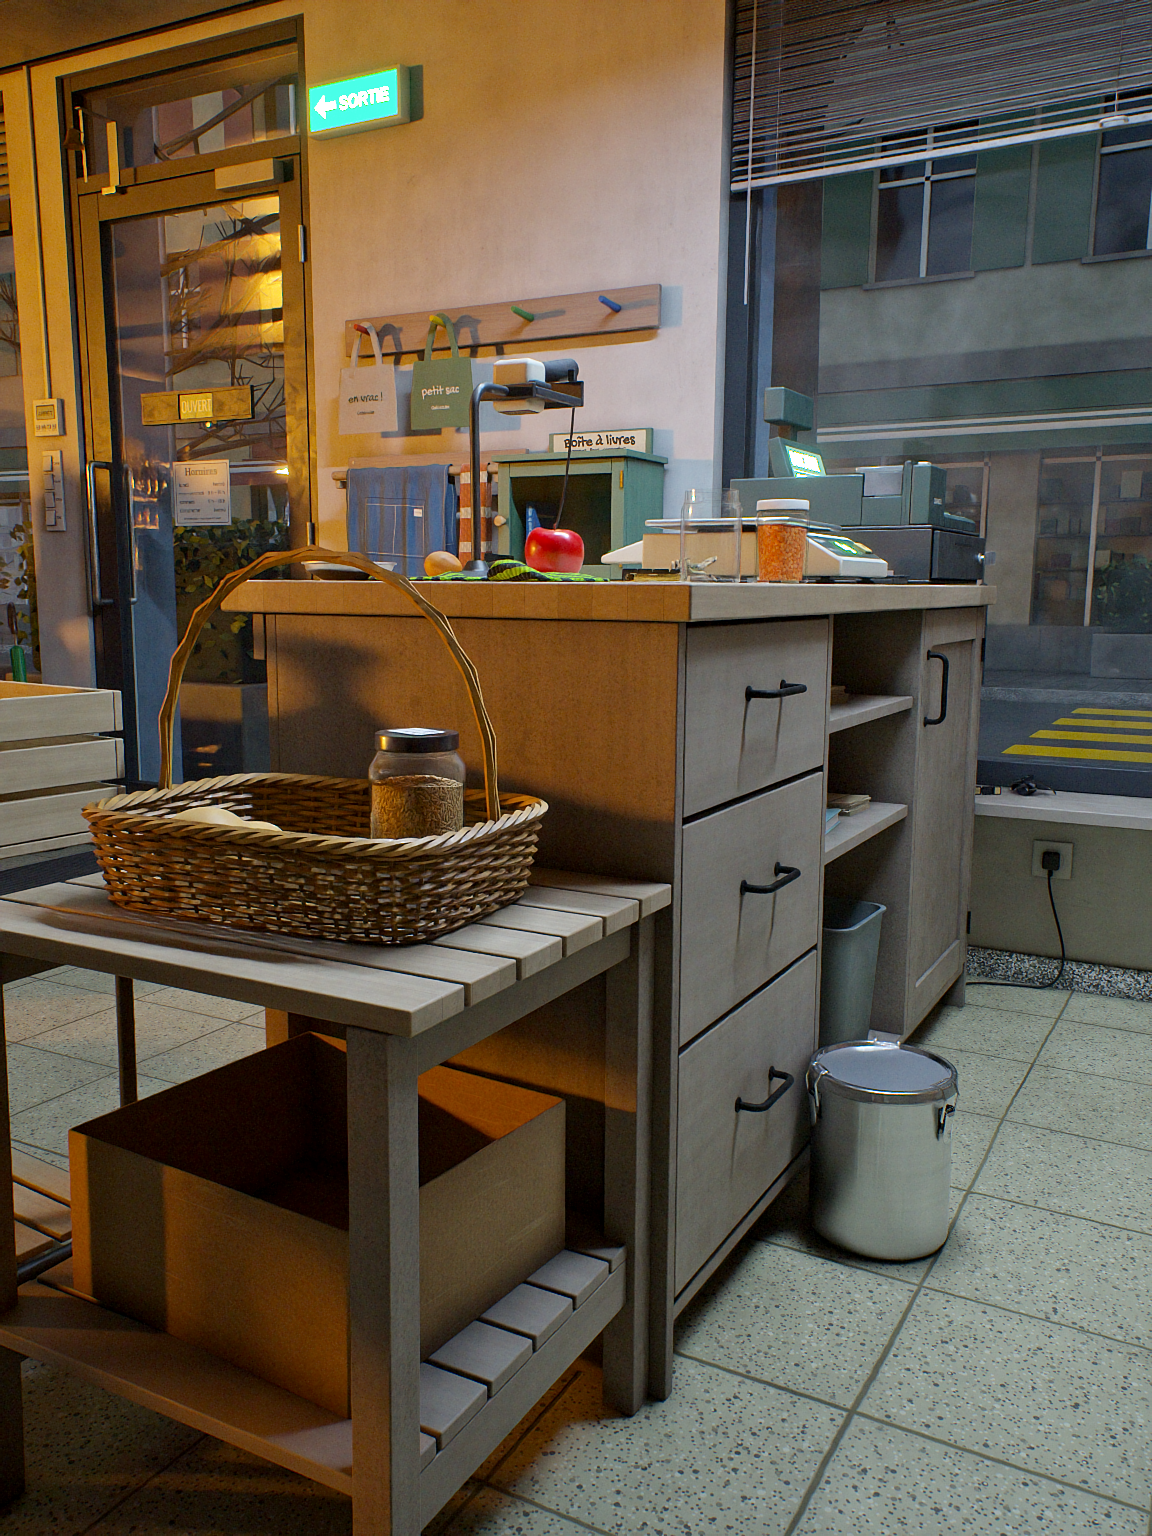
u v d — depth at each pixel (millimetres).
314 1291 1110
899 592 1997
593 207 3268
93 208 4134
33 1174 1755
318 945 1118
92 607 4372
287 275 3792
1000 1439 1393
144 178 4014
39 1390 1468
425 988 1000
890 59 2904
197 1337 1206
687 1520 1268
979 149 2828
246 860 1142
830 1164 1764
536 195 3342
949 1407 1444
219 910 1178
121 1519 1270
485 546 3385
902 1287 1684
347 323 3634
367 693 1529
